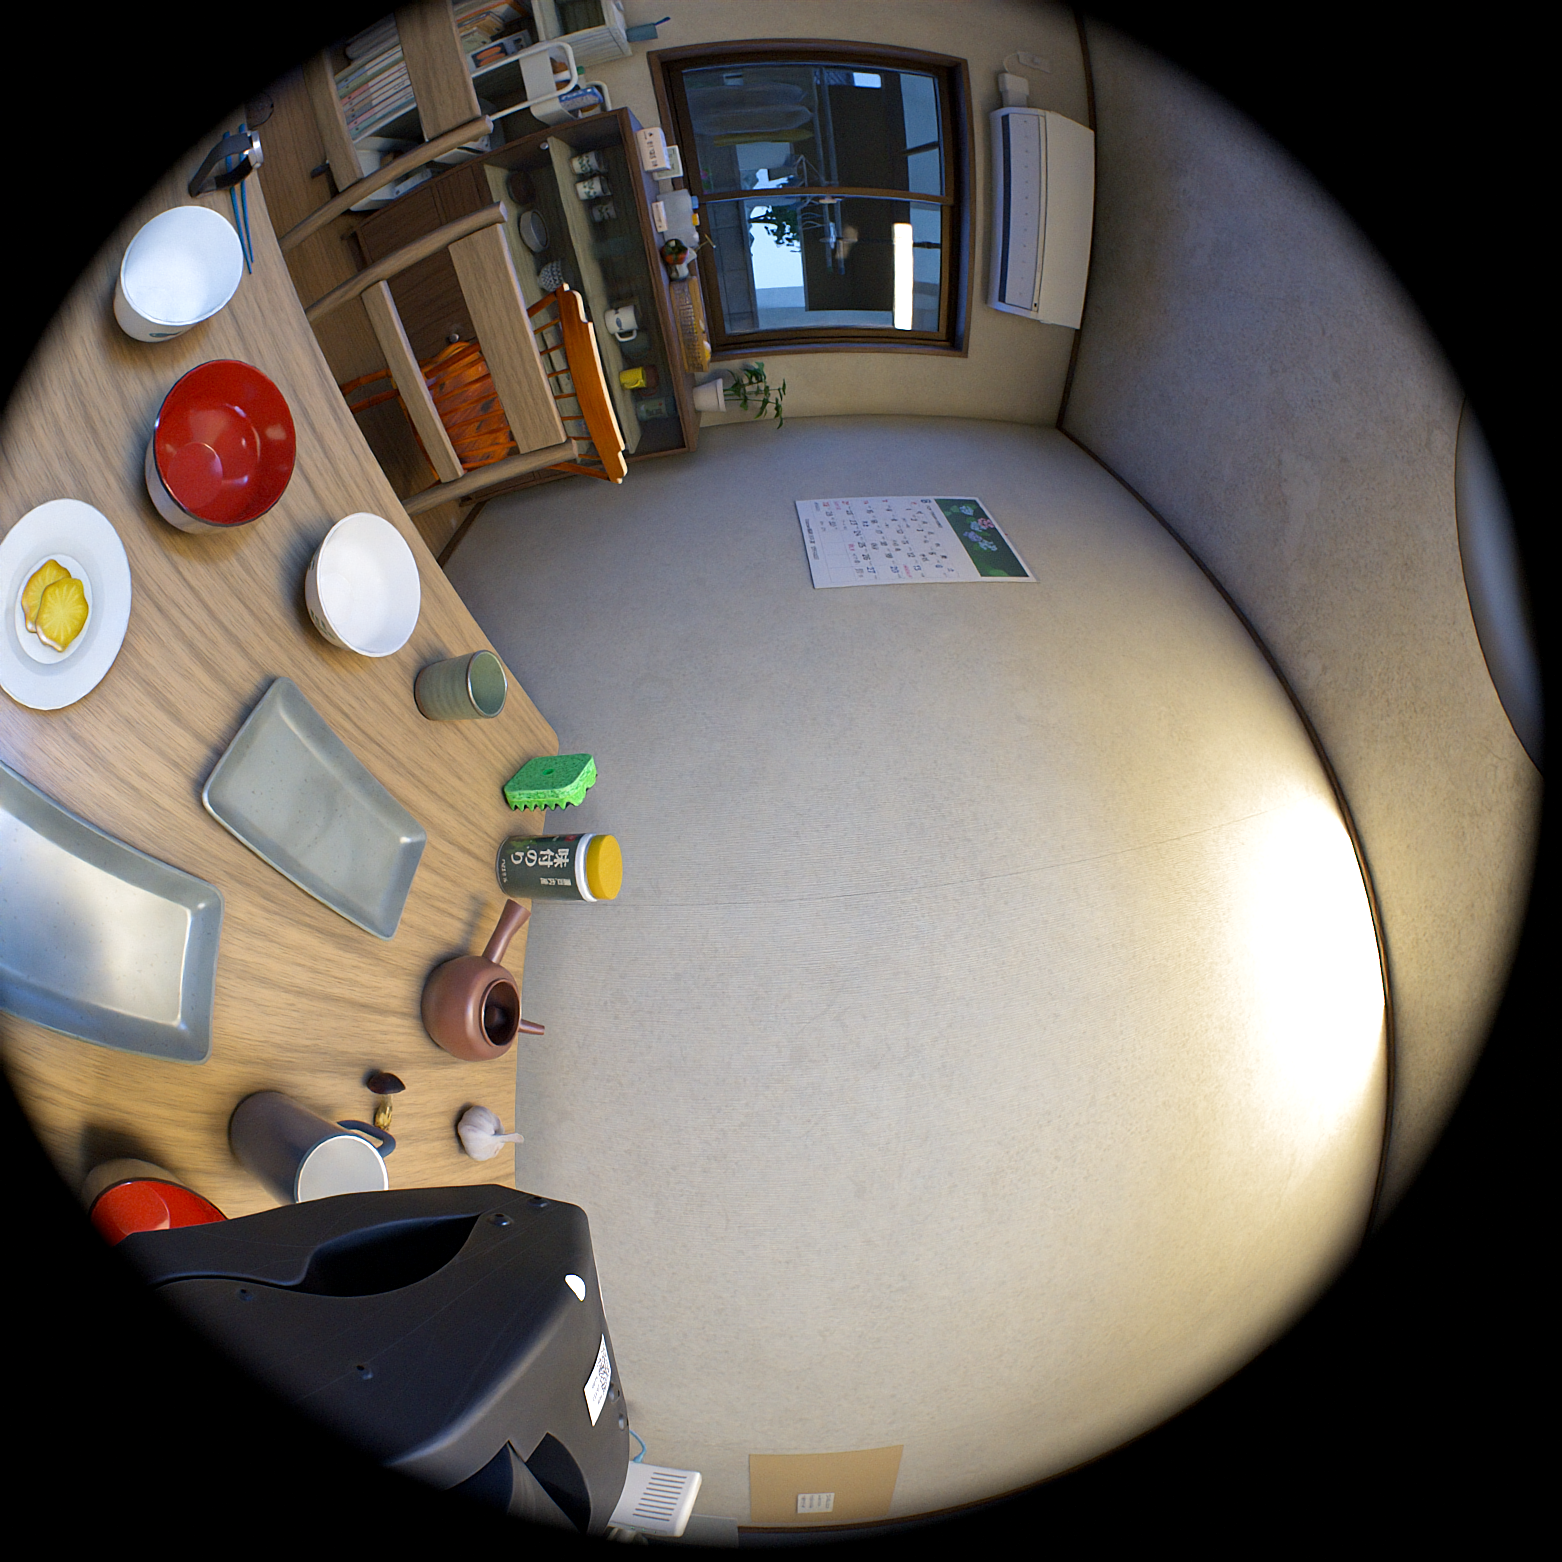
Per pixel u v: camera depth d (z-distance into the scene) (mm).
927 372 1325
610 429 644
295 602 249
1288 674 636
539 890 512
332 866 272
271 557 219
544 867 506
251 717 199
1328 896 390
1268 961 390
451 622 461
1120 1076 390
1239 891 470
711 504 1182
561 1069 504
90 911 66
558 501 1344
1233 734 618
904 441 1329
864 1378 199
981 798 647
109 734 97
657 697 825
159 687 134
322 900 243
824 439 1371
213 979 136
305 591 236
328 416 242
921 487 1142
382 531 291
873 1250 333
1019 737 692
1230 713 643
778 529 1074
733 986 552
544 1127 458
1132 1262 208
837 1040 499
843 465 1246
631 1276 331
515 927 438
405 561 321
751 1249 353
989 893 570
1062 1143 363
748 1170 417
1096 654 765
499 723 557
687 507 1188
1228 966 416
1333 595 445
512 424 520
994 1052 455
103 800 90
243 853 194
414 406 454
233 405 130
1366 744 391
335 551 268
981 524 1018
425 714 407
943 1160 390
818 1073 479
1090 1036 434
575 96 330
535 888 510
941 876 594
